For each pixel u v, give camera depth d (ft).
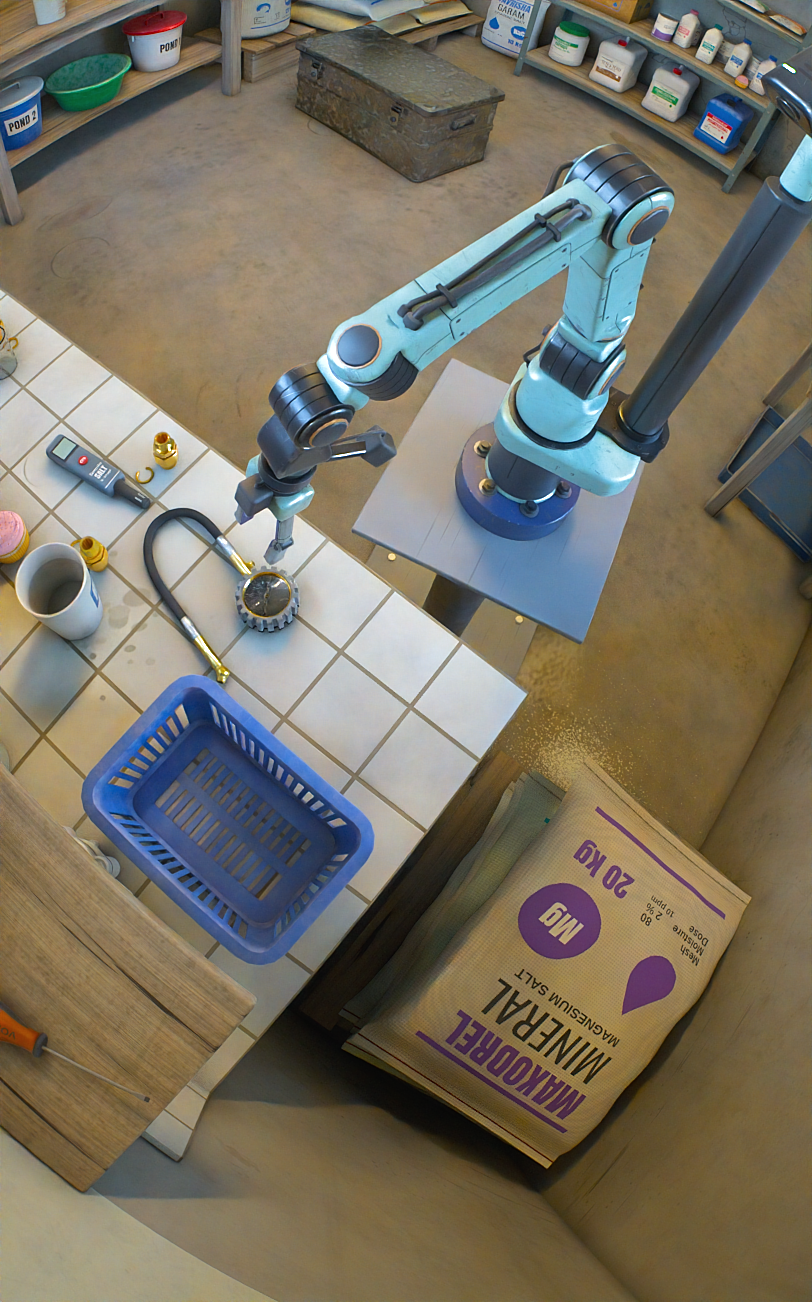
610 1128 3.396
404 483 3.174
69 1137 1.037
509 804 4.418
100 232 6.800
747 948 3.722
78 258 6.631
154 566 2.639
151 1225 1.046
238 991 1.219
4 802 1.263
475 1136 4.104
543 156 8.269
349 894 2.376
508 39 9.085
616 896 3.405
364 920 4.914
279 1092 2.643
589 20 8.515
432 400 3.350
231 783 2.441
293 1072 3.096
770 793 4.901
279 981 2.237
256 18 7.317
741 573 6.345
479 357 6.743
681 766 5.625
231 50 7.230
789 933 3.431
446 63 7.106
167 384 6.185
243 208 7.136
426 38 8.766
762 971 3.397
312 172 7.503
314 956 2.285
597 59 8.324
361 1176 2.184
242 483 1.789
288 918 2.319
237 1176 1.584
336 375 1.468
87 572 2.304
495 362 6.749
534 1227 2.549
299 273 6.849
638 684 5.816
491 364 6.733
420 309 1.382
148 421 2.885
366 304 6.799
